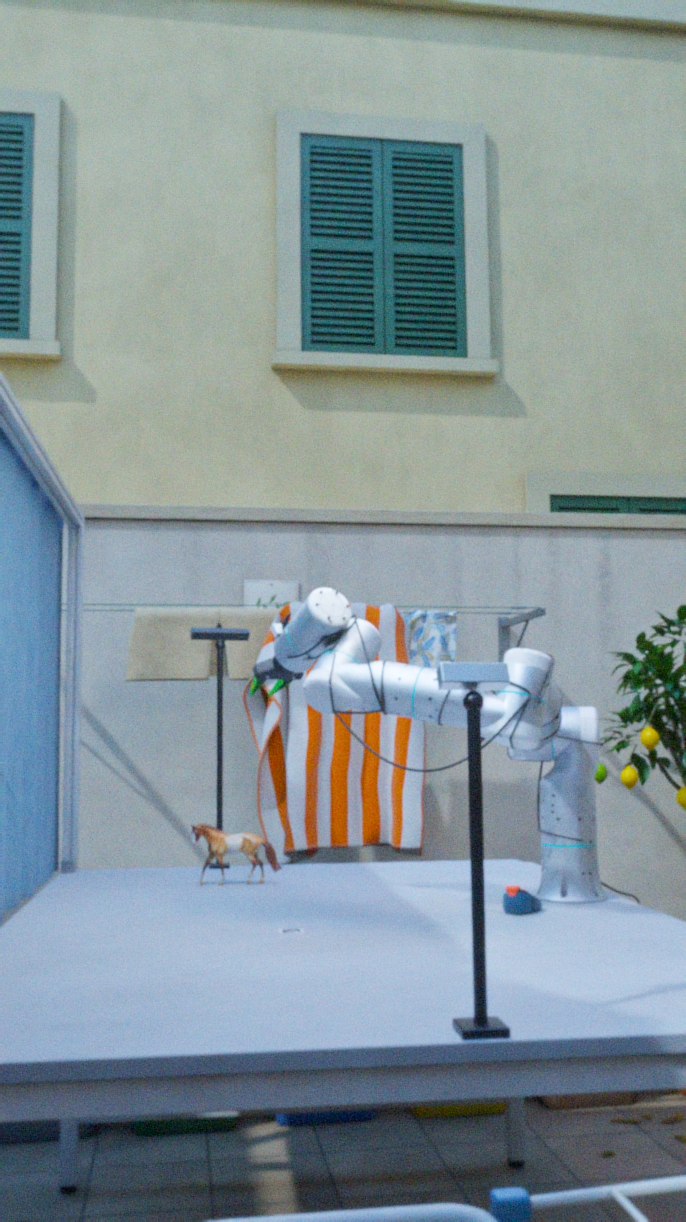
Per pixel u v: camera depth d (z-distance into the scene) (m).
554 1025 1.404
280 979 1.686
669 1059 1.368
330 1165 3.157
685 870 4.210
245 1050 1.306
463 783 4.122
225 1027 1.411
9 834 2.404
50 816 2.959
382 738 3.632
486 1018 1.370
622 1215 2.810
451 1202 2.899
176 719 3.994
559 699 2.253
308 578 4.123
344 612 2.324
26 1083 1.278
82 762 3.928
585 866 2.442
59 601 3.182
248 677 3.753
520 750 2.499
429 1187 2.996
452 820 4.100
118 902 2.495
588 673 4.242
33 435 2.316
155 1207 2.886
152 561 4.045
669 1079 1.365
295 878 2.887
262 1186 3.014
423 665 3.865
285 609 3.637
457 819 4.103
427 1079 1.331
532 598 4.243
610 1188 0.706
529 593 4.244
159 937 2.052
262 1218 0.699
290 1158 3.212
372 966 1.775
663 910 4.180
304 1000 1.551
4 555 2.282
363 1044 1.326
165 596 4.038
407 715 2.206
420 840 3.569
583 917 2.228
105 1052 1.304
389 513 4.177
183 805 3.963
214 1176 3.086
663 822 4.219
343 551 4.155
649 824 4.210
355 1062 1.314
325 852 4.018
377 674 2.213
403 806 3.578
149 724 3.978
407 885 2.730
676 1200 2.897
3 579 2.276
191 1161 3.197
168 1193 2.974
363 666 2.237
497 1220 0.692
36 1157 3.239
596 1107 3.625
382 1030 1.389
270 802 3.602
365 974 1.716
